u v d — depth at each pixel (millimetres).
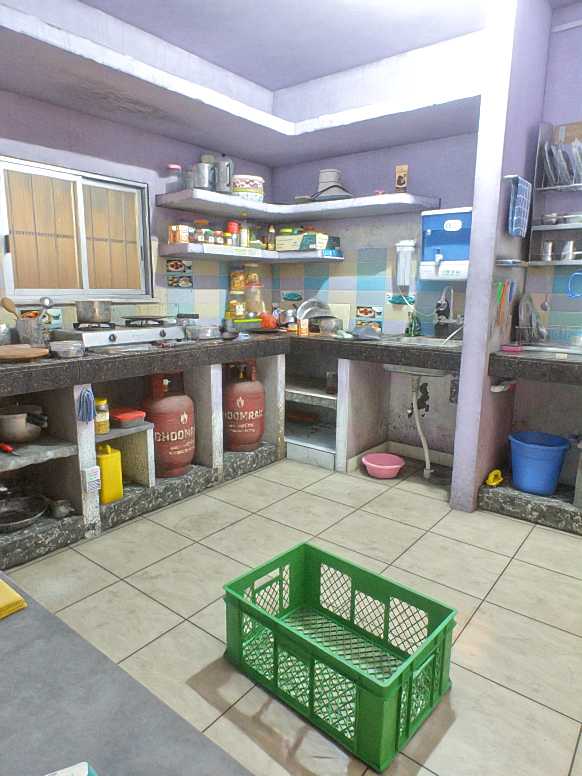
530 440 2834
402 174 3097
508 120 2359
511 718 1416
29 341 2510
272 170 3984
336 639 1718
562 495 2656
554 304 2879
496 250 2465
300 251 3569
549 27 2676
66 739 432
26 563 2174
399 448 3635
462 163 3087
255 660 1625
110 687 488
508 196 2504
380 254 3504
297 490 2986
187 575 2098
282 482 3106
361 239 3589
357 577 1717
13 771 403
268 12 2753
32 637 556
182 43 3117
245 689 1508
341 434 3251
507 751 1315
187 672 1571
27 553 2171
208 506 2756
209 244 3183
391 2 2644
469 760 1288
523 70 2437
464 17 2781
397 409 3610
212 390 2906
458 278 2995
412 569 2161
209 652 1658
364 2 2647
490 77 2338
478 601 1944
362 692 1256
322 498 2877
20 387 2037
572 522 2478
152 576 2088
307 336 3354
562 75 2703
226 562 2200
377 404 3498
